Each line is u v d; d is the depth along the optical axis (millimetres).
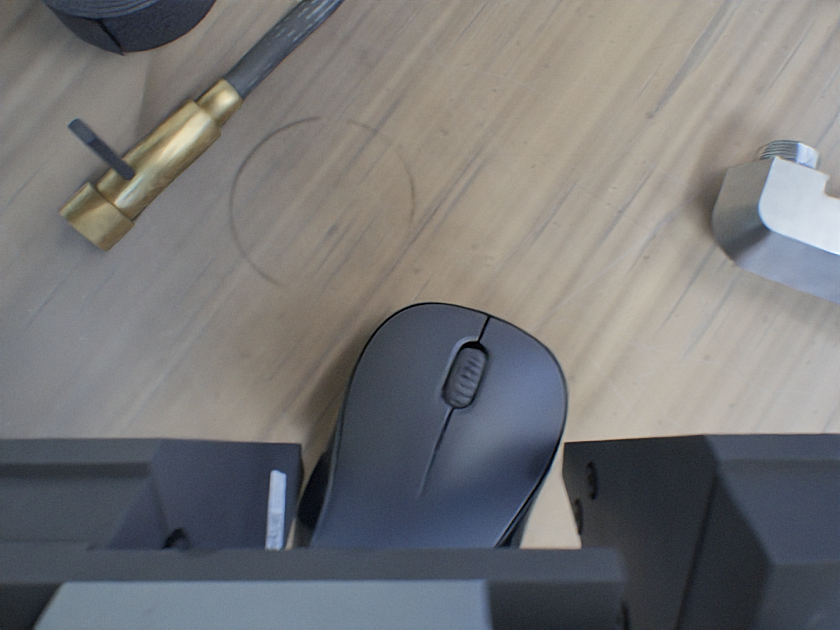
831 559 66
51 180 210
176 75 216
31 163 212
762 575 68
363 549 63
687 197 199
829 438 81
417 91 211
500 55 212
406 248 200
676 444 91
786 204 170
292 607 58
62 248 205
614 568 61
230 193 206
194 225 205
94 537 70
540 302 195
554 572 61
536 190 202
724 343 190
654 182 201
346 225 203
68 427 194
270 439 190
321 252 201
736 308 192
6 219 208
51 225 207
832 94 204
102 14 198
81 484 78
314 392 192
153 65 217
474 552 63
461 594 59
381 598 59
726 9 212
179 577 61
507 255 198
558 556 63
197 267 202
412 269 199
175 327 198
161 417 193
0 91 218
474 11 216
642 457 106
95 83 217
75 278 203
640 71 208
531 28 213
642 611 106
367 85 212
